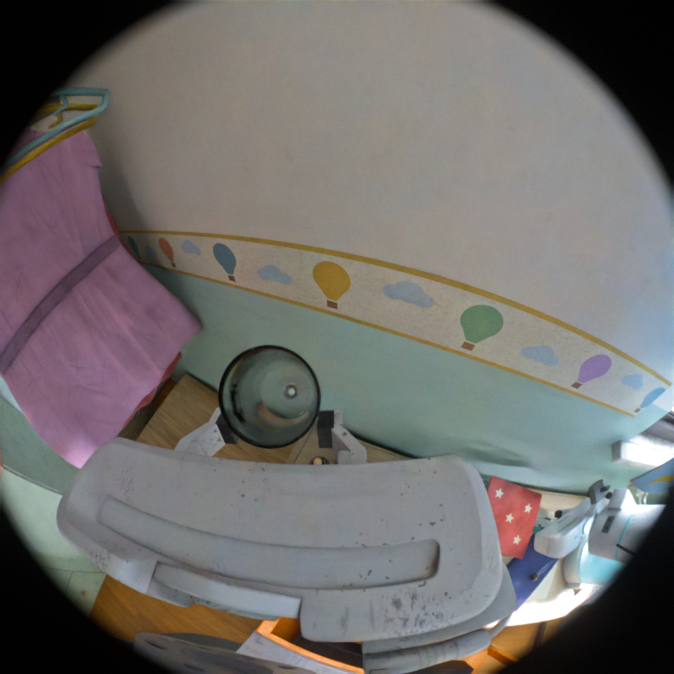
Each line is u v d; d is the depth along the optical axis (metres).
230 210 0.222
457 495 0.074
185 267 0.339
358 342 0.293
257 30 0.072
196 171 0.196
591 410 0.184
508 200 0.116
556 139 0.069
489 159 0.104
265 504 0.077
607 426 0.181
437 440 0.401
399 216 0.163
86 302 0.202
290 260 0.242
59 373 0.175
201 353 0.627
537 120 0.068
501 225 0.131
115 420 0.272
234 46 0.085
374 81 0.095
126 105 0.134
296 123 0.134
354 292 0.238
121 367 0.276
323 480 0.087
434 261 0.177
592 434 0.206
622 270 0.089
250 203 0.206
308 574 0.054
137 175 0.225
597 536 0.128
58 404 0.173
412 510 0.072
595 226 0.088
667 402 0.092
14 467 0.202
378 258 0.198
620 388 0.141
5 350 0.094
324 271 0.234
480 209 0.131
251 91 0.119
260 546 0.062
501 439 0.313
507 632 0.321
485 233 0.141
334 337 0.306
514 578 0.243
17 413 0.388
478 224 0.139
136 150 0.190
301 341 0.346
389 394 0.350
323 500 0.079
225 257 0.281
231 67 0.102
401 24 0.055
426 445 0.436
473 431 0.329
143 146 0.184
